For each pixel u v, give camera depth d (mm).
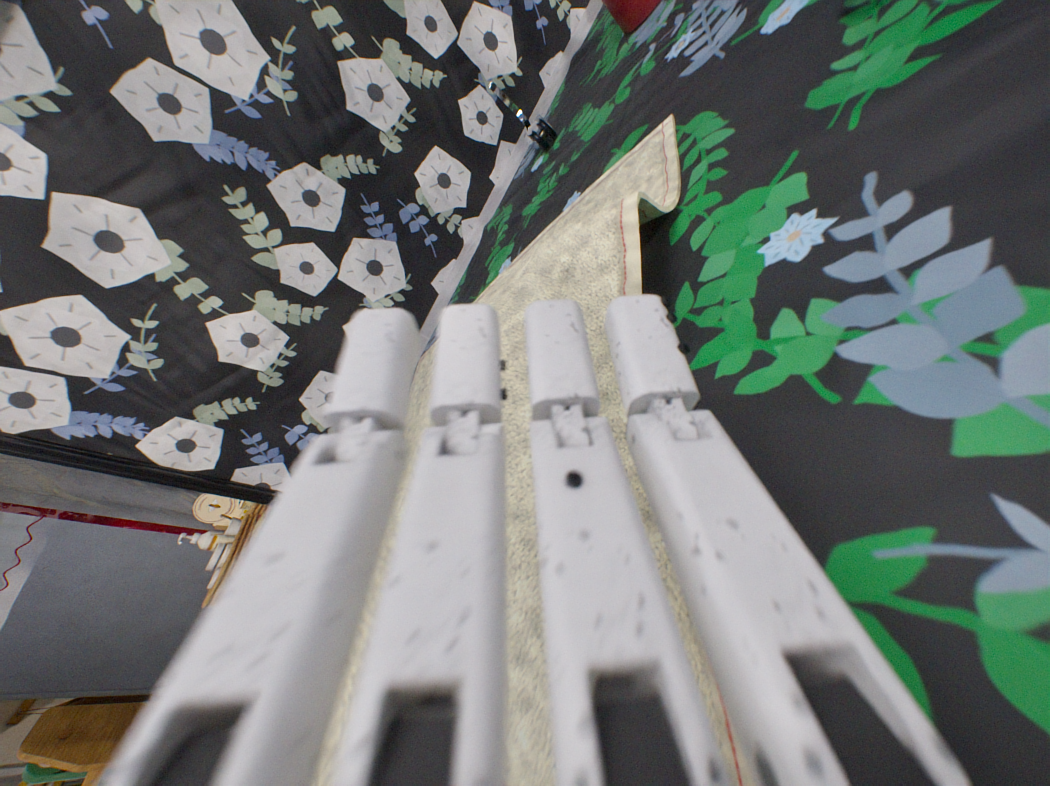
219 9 460
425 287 659
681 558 51
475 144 636
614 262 180
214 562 1070
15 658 2716
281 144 520
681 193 235
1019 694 78
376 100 557
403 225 617
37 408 476
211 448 573
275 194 530
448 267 668
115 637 2971
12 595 2625
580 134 423
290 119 517
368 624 308
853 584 104
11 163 417
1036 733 75
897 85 152
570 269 185
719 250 192
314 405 625
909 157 137
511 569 147
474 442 65
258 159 512
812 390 132
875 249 134
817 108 178
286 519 51
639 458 67
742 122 216
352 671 313
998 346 101
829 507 115
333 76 527
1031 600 81
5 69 400
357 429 68
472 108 620
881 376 118
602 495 52
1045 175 107
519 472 156
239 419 580
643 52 375
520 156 606
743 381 153
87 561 2772
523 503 152
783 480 128
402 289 642
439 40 574
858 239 140
